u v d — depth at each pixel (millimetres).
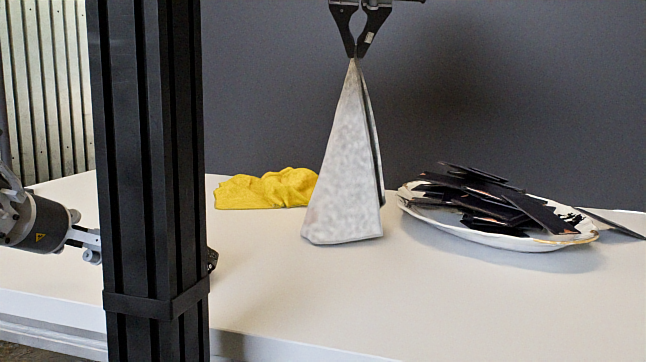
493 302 698
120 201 461
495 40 1140
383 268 803
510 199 869
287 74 1293
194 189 499
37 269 780
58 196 1168
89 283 736
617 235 967
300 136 1310
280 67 1295
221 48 1333
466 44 1159
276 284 742
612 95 1091
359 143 888
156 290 478
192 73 479
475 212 943
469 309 677
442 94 1192
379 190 962
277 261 824
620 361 567
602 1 1068
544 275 786
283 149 1330
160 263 461
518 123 1155
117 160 454
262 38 1296
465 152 1199
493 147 1179
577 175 1137
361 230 891
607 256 865
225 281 749
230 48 1326
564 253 875
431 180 945
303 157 1317
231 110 1354
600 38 1080
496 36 1138
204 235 510
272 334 610
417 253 865
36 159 3931
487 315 663
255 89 1325
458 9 1151
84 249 861
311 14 1250
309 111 1292
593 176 1128
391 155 1250
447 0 1155
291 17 1265
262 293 714
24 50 3775
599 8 1071
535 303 697
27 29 3769
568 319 656
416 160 1235
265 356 610
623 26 1064
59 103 4073
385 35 1207
